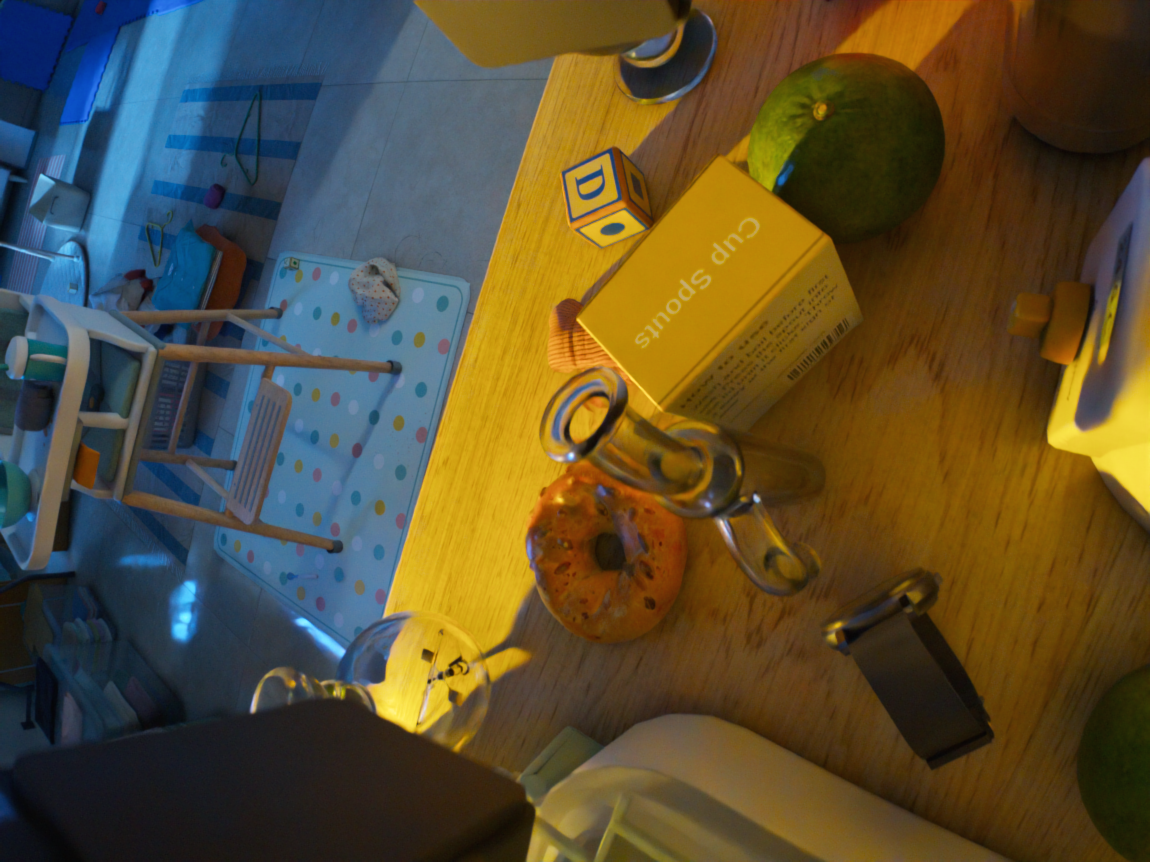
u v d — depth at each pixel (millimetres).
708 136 305
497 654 345
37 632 2235
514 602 342
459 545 366
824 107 206
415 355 1577
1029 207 231
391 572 1560
